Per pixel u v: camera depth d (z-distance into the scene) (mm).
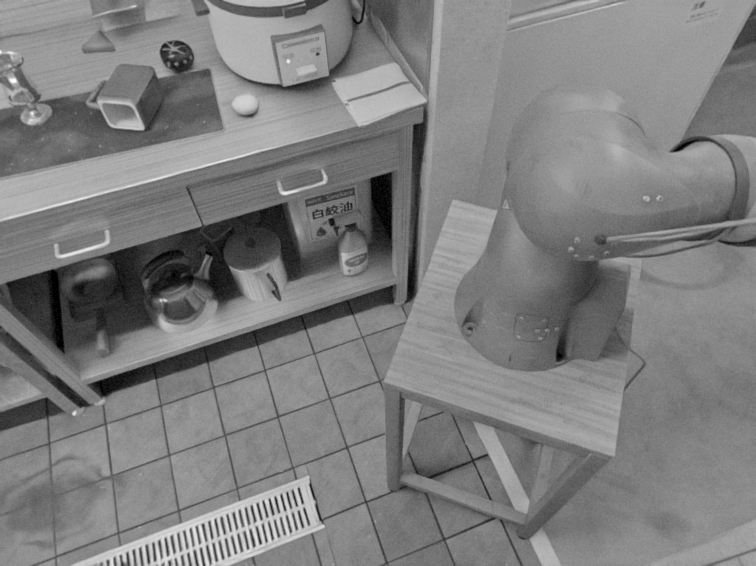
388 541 1492
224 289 1718
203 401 1710
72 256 1137
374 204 2035
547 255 840
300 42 1125
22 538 1514
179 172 1111
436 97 1160
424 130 1305
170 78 1259
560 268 840
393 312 1862
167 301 1564
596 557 1463
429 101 1221
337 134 1173
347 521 1520
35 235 1116
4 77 1083
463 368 987
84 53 1317
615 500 1536
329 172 1261
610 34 1375
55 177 1109
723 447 1607
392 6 1257
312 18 1115
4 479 1597
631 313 1039
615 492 1547
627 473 1573
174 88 1241
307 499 1552
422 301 1061
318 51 1154
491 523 1511
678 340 1788
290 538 1500
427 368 988
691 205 680
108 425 1675
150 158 1132
